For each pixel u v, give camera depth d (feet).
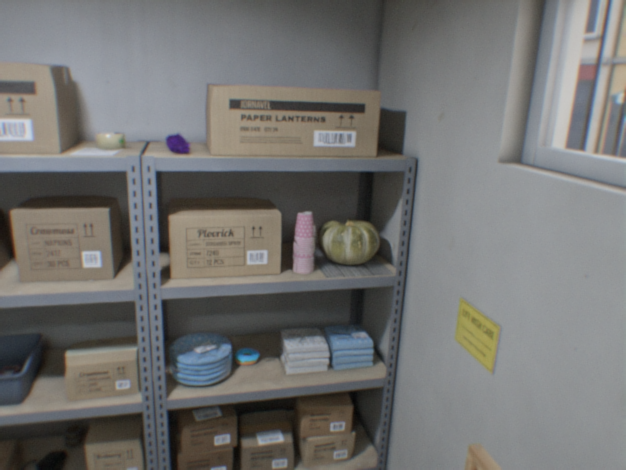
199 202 6.136
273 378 6.313
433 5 5.242
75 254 5.385
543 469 3.805
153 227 5.183
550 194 3.661
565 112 4.292
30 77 4.681
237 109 5.174
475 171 4.598
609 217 3.149
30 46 5.717
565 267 3.536
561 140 4.362
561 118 4.299
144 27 5.949
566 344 3.545
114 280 5.523
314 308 7.578
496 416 4.385
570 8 3.853
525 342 3.982
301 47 6.452
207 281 5.614
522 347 4.020
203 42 6.155
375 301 7.127
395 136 6.292
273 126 5.316
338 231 6.040
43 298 5.125
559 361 3.617
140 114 6.216
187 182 6.593
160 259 6.248
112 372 5.708
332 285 5.884
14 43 5.669
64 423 7.137
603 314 3.217
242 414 7.806
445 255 5.178
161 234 6.691
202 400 5.905
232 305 7.243
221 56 6.251
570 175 3.739
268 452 6.530
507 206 4.158
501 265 4.262
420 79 5.588
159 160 5.016
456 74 4.856
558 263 3.602
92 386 5.685
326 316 7.667
